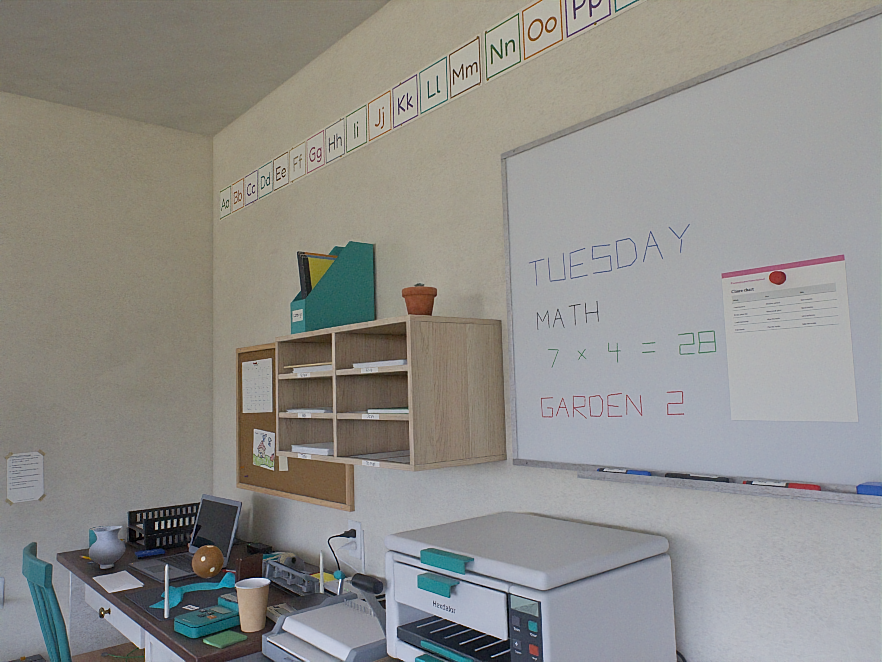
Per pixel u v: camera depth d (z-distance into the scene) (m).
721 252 1.318
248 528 2.887
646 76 1.472
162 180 3.160
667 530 1.397
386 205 2.196
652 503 1.426
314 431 2.149
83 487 2.838
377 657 1.458
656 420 1.413
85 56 2.514
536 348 1.671
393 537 1.393
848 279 1.146
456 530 1.432
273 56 2.557
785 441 1.215
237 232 3.076
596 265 1.542
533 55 1.725
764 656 1.241
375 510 2.186
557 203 1.636
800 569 1.199
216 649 1.644
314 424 2.151
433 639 1.296
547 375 1.642
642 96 1.478
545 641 1.076
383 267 2.197
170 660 1.815
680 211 1.387
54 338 2.818
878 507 1.045
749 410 1.265
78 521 2.815
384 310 2.185
